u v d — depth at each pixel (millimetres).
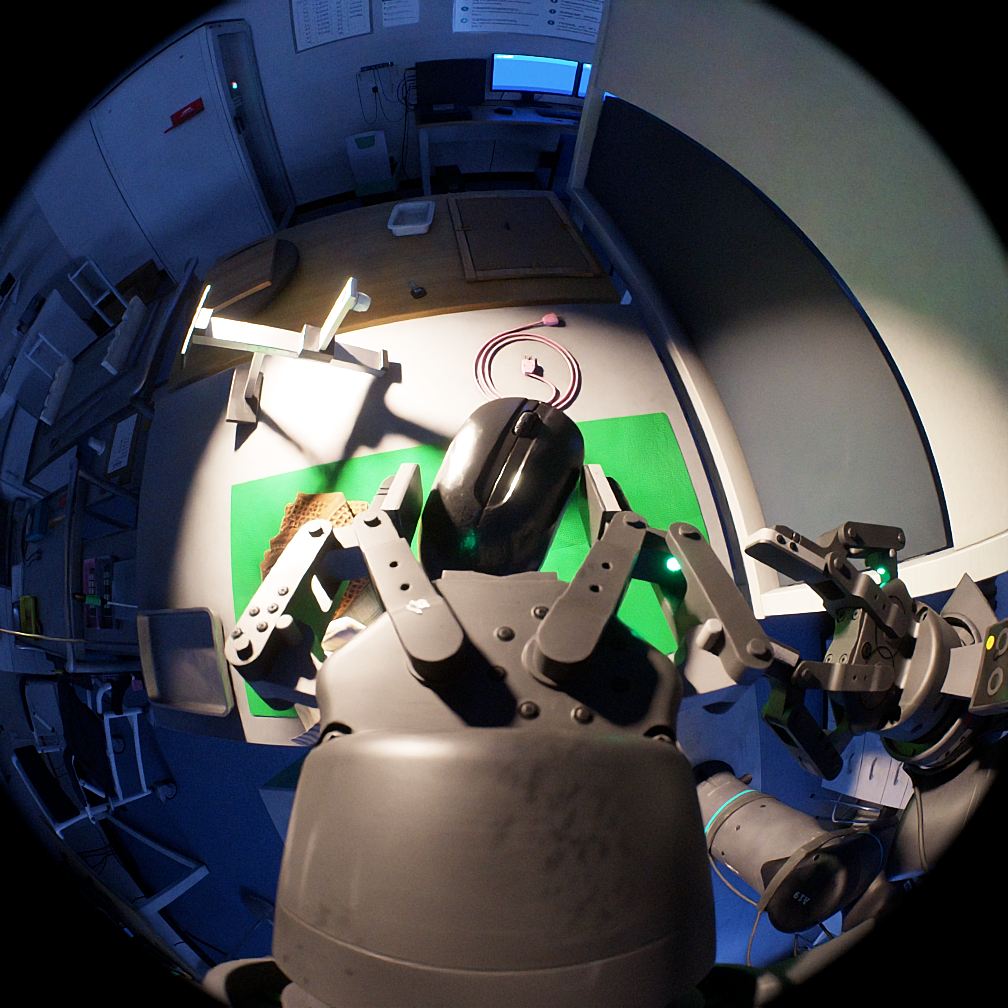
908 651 82
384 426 436
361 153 1068
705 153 276
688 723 472
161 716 301
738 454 453
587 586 84
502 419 157
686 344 505
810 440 310
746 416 416
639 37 162
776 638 1220
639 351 491
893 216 79
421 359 466
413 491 144
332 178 1696
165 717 302
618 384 471
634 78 258
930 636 70
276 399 442
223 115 578
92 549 693
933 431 128
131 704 944
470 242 576
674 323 517
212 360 497
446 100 1175
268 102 851
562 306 508
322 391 448
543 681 69
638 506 422
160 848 609
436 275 557
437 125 1094
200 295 487
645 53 189
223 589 367
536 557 142
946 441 114
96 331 1502
